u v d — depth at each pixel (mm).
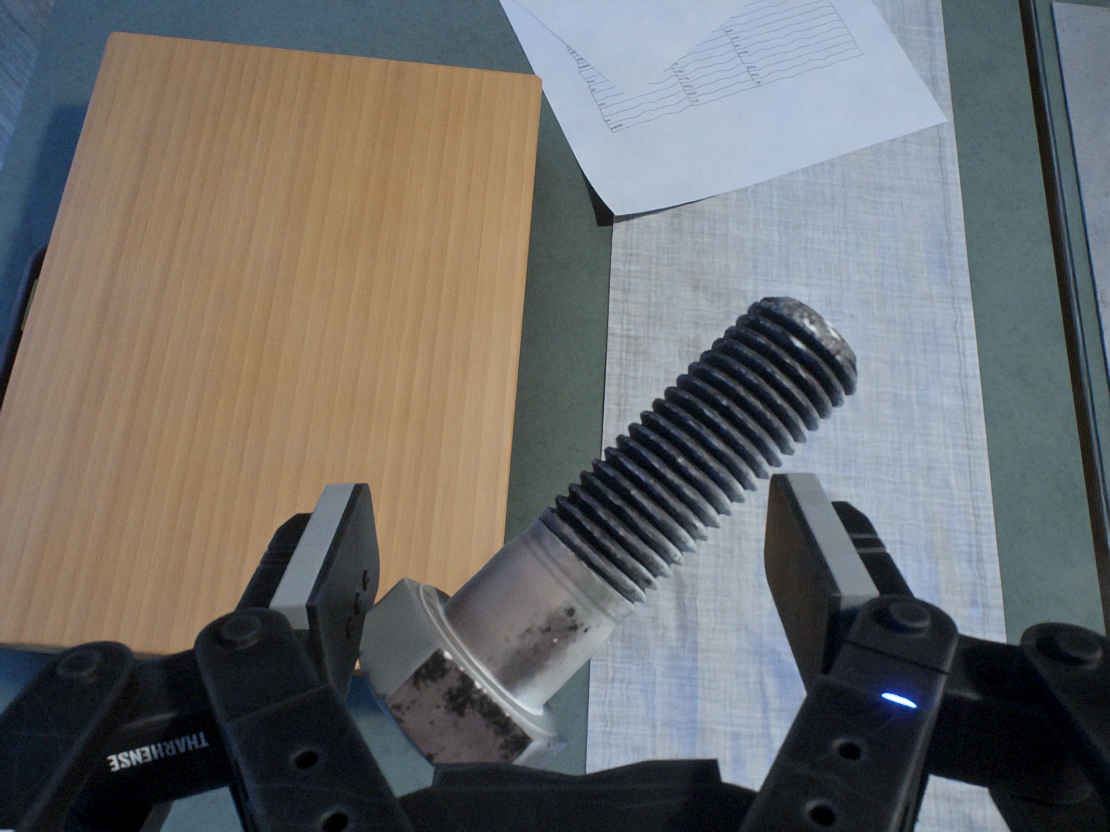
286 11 587
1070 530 507
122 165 456
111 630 382
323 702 98
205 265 441
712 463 145
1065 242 575
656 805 92
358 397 424
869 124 587
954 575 491
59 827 96
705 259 546
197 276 439
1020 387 534
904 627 112
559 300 531
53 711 105
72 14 574
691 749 452
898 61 607
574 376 516
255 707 105
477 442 421
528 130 481
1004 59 616
